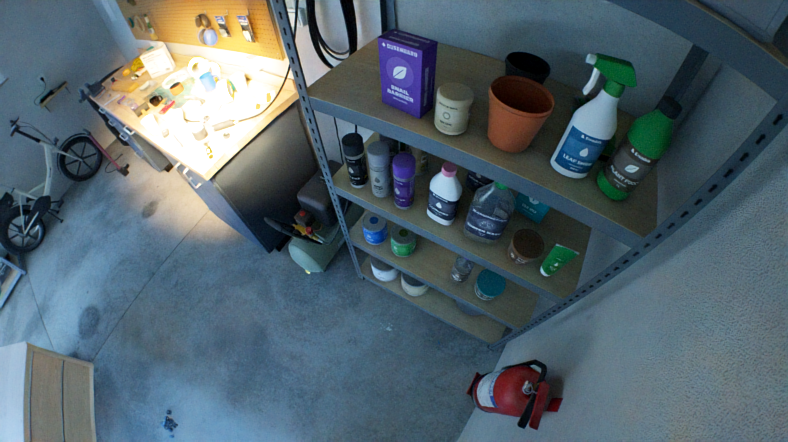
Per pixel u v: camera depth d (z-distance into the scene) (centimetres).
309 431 139.8
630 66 34.9
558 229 93.4
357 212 181.1
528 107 58.8
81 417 119.7
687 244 44.4
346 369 157.4
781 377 14.4
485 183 94.7
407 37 54.4
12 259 185.9
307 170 184.0
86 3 170.6
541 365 68.0
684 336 35.1
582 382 61.1
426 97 62.6
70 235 210.2
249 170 140.9
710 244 37.1
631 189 49.4
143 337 164.1
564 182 55.8
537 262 87.8
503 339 135.4
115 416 134.2
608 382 50.6
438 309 163.6
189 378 152.3
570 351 77.4
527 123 51.0
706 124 47.1
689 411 26.0
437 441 136.1
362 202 103.2
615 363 52.0
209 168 116.4
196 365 156.7
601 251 90.7
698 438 21.8
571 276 84.9
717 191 32.1
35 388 93.9
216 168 119.9
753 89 30.4
